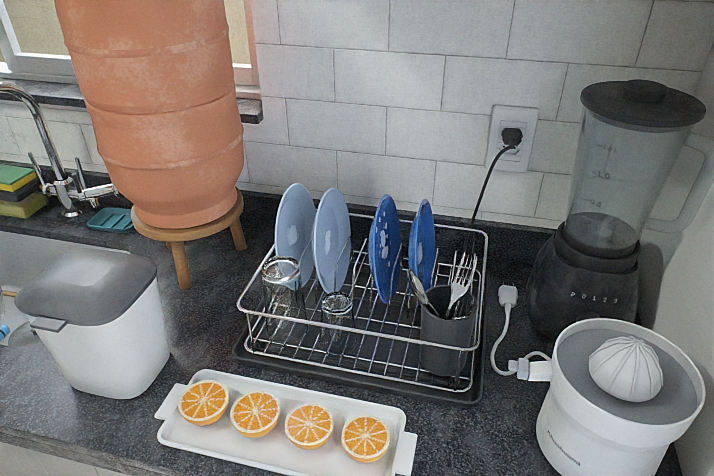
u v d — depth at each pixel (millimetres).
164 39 729
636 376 594
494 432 744
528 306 921
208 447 723
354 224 1115
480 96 915
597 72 847
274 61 972
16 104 1187
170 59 746
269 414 730
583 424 607
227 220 962
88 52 732
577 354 679
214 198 918
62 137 1202
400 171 1037
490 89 904
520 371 660
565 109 892
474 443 730
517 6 821
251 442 729
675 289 802
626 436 579
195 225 932
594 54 833
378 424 717
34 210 1225
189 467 703
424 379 813
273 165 1103
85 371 760
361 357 856
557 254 853
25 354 871
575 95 875
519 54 860
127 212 1219
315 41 932
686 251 781
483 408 777
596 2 792
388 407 759
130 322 726
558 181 968
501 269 1039
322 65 954
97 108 797
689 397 614
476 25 852
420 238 911
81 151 1212
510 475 691
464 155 984
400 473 678
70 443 735
